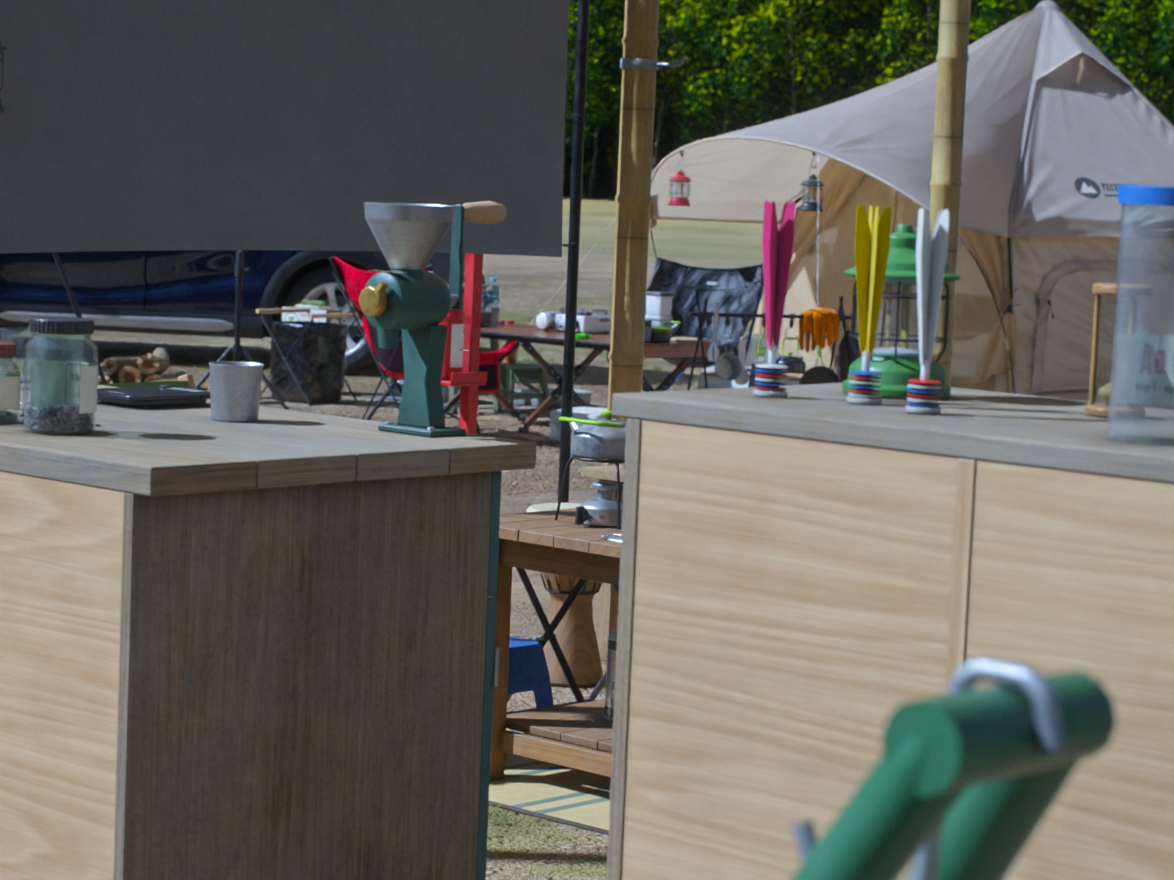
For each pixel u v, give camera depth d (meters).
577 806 5.504
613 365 7.290
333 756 3.659
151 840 3.448
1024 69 14.952
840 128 13.869
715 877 2.802
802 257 15.035
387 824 3.743
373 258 15.863
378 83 6.699
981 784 1.119
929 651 2.618
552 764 5.878
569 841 5.240
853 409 2.792
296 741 3.609
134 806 3.423
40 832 3.530
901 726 1.049
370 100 6.685
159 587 3.420
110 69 6.117
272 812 3.590
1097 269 14.342
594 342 12.728
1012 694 1.071
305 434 3.813
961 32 8.196
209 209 6.357
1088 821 2.512
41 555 3.505
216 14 6.319
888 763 1.052
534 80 7.087
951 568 2.598
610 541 5.429
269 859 3.594
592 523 5.628
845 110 14.155
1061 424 2.720
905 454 2.627
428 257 3.833
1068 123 14.786
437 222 3.801
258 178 6.454
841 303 12.559
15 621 3.546
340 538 3.632
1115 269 14.369
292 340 14.128
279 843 3.604
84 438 3.643
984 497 2.571
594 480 11.231
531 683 5.944
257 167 6.449
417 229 3.793
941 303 8.266
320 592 3.615
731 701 2.779
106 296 16.096
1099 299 2.829
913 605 2.628
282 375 14.169
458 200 6.931
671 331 13.100
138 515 3.386
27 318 16.170
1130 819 2.483
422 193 6.838
